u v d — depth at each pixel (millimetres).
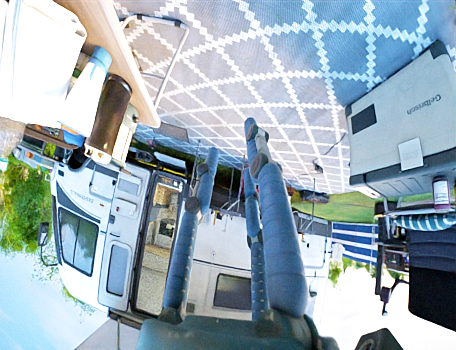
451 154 170
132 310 1829
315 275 2345
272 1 415
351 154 632
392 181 421
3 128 1259
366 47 390
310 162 1479
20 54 87
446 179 208
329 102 724
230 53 668
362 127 568
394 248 1671
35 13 73
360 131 582
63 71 152
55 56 129
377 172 470
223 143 1683
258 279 101
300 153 1379
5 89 99
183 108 1224
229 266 2206
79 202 1899
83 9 128
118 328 1498
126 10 514
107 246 1781
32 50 98
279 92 802
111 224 1839
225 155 2018
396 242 712
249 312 2124
